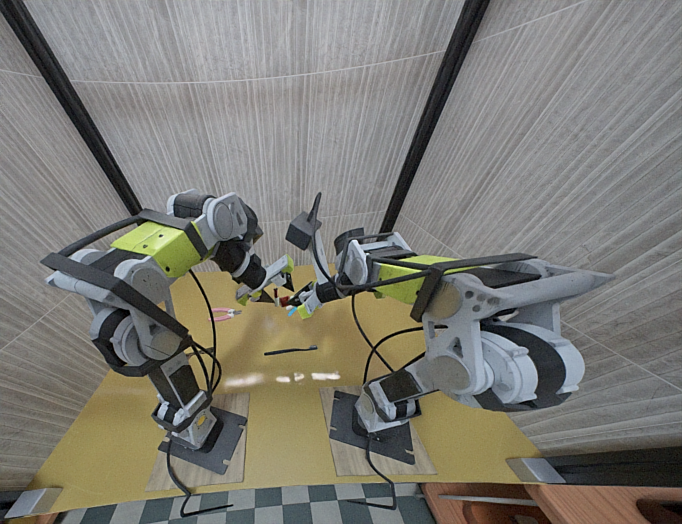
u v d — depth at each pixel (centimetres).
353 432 45.1
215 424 43.0
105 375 61.2
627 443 34.1
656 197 31.0
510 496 88.2
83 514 107.1
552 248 39.6
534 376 16.0
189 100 60.2
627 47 34.0
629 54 33.8
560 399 16.8
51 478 44.8
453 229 58.2
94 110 61.8
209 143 66.3
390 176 75.3
